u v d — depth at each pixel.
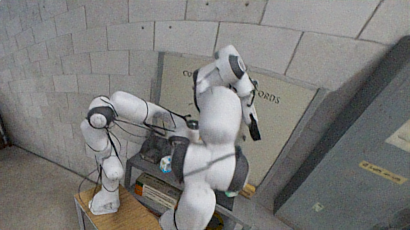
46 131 2.406
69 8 0.836
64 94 1.651
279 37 0.319
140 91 1.101
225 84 0.363
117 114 0.656
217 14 0.419
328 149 0.357
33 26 1.141
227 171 0.323
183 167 0.393
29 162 3.032
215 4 0.389
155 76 0.934
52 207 2.251
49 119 2.155
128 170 1.270
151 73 0.936
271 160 0.690
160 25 0.638
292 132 0.510
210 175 0.354
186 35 0.599
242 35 0.418
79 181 2.504
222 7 0.381
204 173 0.362
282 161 0.657
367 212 0.301
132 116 0.639
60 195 2.370
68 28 0.996
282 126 0.537
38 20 1.058
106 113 0.618
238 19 0.378
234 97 0.269
